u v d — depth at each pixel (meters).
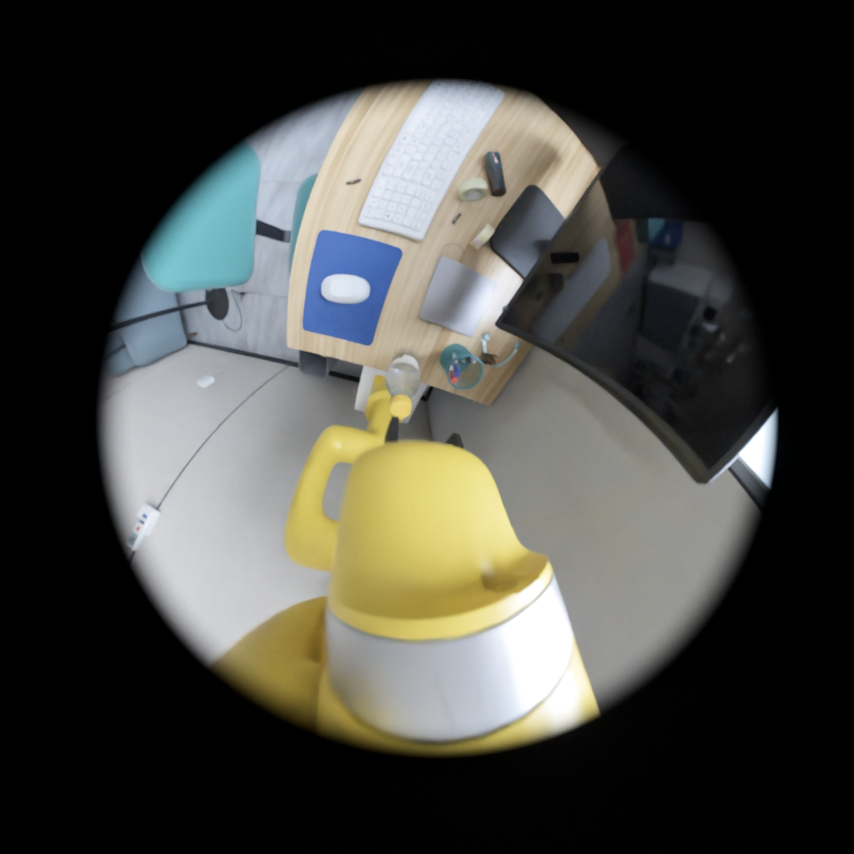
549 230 0.149
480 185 0.086
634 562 0.070
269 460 0.409
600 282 0.075
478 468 0.059
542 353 0.351
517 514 0.316
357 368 1.042
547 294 0.137
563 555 0.179
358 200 0.104
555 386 0.305
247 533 0.208
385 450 0.052
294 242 0.212
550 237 0.160
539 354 0.360
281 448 0.471
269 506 0.310
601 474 0.177
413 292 0.258
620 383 0.071
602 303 0.079
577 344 0.106
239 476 0.293
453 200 0.127
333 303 0.235
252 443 0.398
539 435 0.326
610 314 0.074
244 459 0.340
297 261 0.152
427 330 0.321
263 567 0.176
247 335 0.601
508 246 0.189
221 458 0.272
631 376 0.063
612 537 0.120
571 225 0.083
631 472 0.129
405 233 0.163
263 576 0.159
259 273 0.384
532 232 0.160
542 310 0.145
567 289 0.111
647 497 0.095
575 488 0.214
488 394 0.474
